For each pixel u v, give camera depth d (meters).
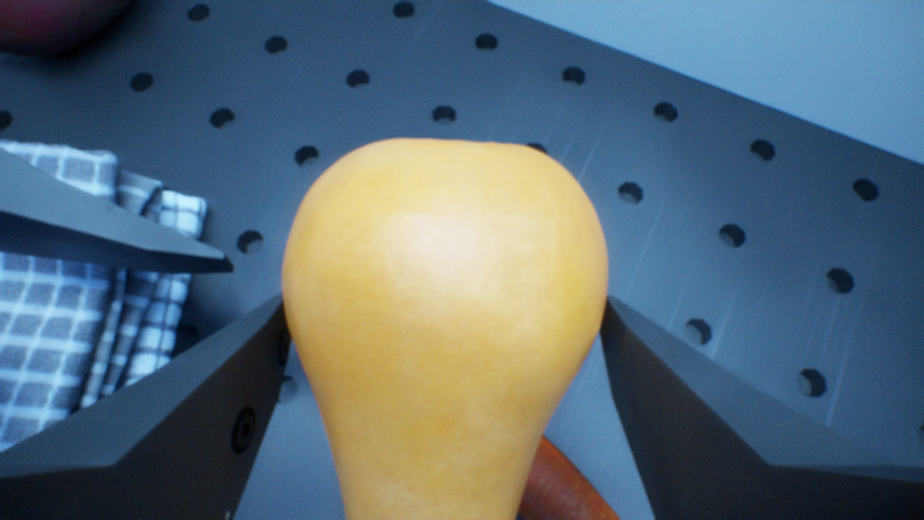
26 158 0.206
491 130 0.297
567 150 0.293
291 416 0.248
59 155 0.205
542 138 0.296
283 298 0.120
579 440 0.244
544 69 0.310
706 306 0.264
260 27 0.321
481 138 0.296
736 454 0.079
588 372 0.254
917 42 0.237
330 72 0.310
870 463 0.073
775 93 0.291
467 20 0.322
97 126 0.299
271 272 0.271
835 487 0.062
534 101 0.303
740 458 0.078
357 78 0.318
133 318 0.227
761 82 0.289
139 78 0.314
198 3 0.327
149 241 0.121
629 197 0.297
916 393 0.250
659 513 0.102
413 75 0.309
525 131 0.297
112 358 0.221
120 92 0.307
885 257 0.272
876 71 0.256
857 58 0.255
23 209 0.115
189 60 0.314
